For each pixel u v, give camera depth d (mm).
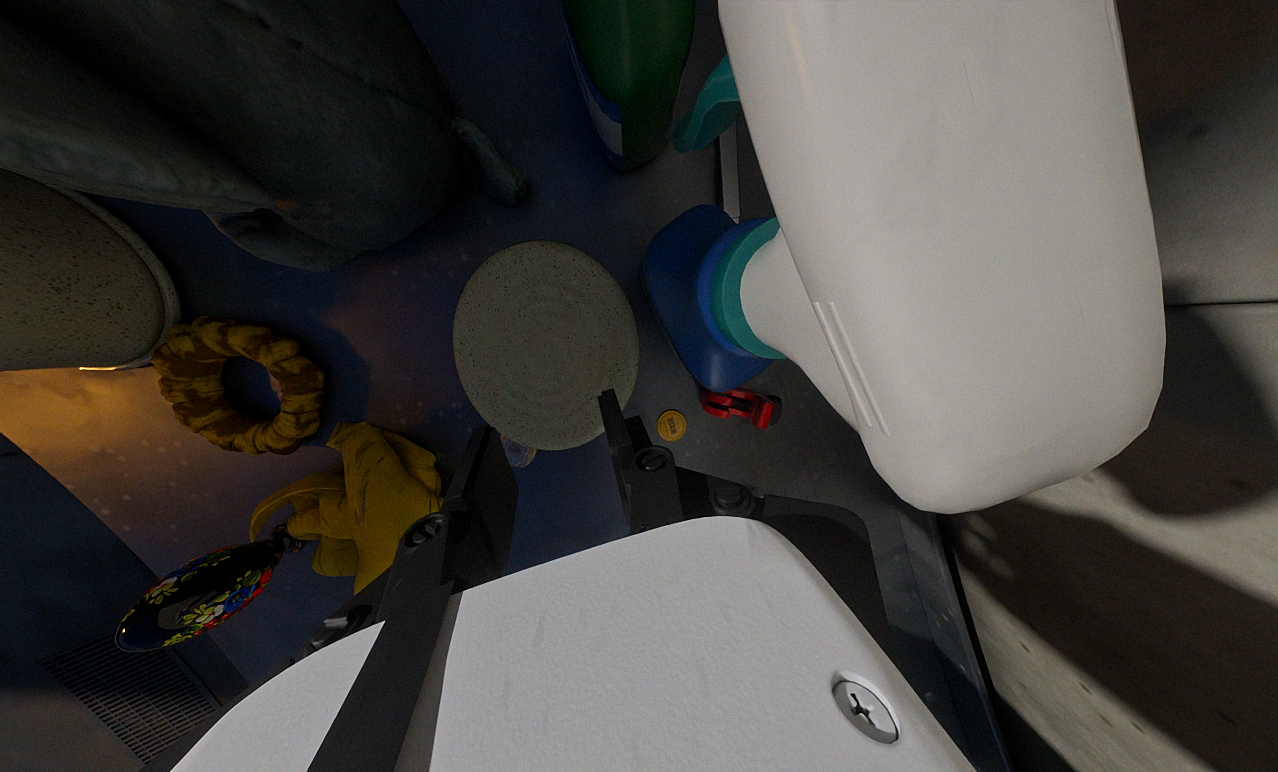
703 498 86
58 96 116
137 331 289
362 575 287
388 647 57
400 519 282
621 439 101
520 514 339
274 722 54
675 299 161
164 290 292
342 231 224
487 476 112
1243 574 167
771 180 52
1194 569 177
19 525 1273
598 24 149
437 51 253
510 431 227
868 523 327
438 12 249
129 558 1300
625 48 153
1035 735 309
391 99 192
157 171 124
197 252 292
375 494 278
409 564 83
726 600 51
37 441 333
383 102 188
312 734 50
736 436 312
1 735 1455
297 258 249
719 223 159
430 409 316
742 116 254
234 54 153
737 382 189
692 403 306
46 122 113
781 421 307
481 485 106
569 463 324
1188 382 155
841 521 76
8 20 120
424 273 288
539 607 56
